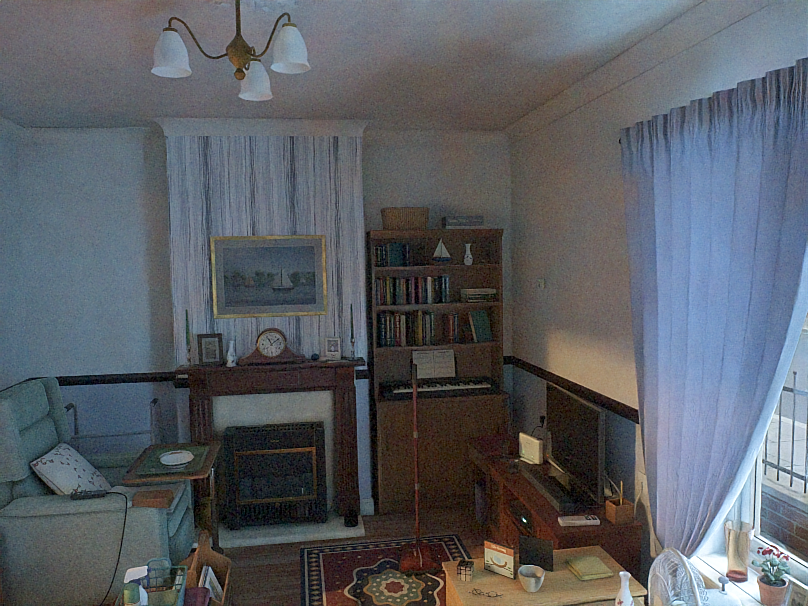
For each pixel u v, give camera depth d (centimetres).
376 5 221.0
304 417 413.6
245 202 400.3
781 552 209.8
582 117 338.5
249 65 216.6
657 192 231.3
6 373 378.3
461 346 433.6
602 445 288.6
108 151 410.9
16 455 286.3
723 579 164.5
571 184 355.5
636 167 242.7
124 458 351.1
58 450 319.7
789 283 175.9
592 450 296.2
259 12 224.3
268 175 401.5
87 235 412.2
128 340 420.8
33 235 406.7
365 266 443.4
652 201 240.9
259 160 400.0
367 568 349.1
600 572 247.4
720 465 212.6
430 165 446.2
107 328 418.1
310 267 408.2
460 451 431.1
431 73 304.5
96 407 420.2
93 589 287.2
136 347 422.0
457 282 452.1
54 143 404.6
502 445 374.4
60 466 306.7
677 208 220.5
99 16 222.5
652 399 249.8
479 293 437.4
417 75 307.4
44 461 303.2
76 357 416.1
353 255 413.6
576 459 316.5
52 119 375.2
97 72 287.4
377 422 418.7
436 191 448.1
